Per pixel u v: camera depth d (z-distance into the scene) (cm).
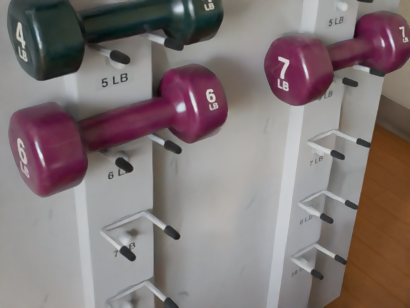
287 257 94.4
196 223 79.4
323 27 75.8
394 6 89.0
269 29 72.9
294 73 70.2
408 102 195.5
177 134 63.3
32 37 46.0
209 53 67.9
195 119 59.9
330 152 80.4
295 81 70.5
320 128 85.1
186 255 80.9
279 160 86.0
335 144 94.4
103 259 67.0
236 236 86.9
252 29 70.9
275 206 90.4
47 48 46.1
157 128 59.5
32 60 47.3
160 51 63.1
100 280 68.1
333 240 107.9
